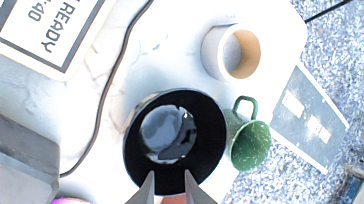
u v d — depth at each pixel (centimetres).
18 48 20.1
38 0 19.9
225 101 41.6
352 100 206.6
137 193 15.9
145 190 16.4
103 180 34.9
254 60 37.7
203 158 35.1
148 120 34.0
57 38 21.5
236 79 35.3
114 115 33.5
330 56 174.8
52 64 21.8
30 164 21.3
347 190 255.0
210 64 35.4
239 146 42.7
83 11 22.0
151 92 35.2
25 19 19.8
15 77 26.8
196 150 36.2
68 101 30.3
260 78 44.1
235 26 33.2
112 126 33.7
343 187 244.5
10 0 18.8
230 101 42.0
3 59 25.7
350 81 197.5
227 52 39.5
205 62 36.5
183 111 35.8
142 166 33.0
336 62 180.0
